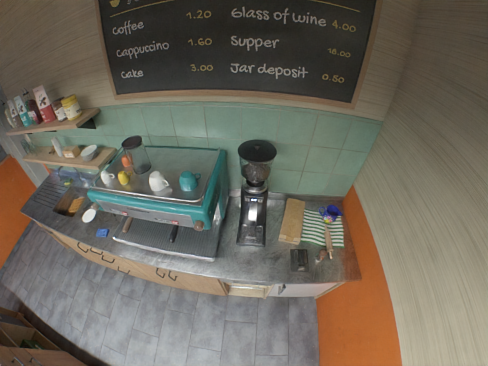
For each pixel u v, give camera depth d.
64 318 0.940
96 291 1.298
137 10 0.518
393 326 0.529
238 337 1.245
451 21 0.303
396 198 0.731
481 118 0.294
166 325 1.238
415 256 0.547
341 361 0.789
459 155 0.394
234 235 1.102
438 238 0.451
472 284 0.260
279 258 1.002
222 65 0.721
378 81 0.720
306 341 1.222
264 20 0.583
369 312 0.733
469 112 0.338
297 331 1.298
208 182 0.804
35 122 0.743
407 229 0.627
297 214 1.143
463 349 0.185
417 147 0.608
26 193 1.526
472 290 0.252
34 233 1.514
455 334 0.238
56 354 0.529
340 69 0.693
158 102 0.859
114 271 1.521
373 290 0.762
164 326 1.227
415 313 0.444
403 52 0.596
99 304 1.208
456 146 0.406
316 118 0.886
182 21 0.580
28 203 0.995
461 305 0.268
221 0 0.527
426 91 0.528
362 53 0.628
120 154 0.927
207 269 0.923
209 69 0.733
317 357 1.099
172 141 1.031
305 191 1.267
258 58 0.695
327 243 1.044
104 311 1.173
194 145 1.046
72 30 0.516
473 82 0.298
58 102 0.669
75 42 0.568
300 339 1.239
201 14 0.565
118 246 0.941
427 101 0.531
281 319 1.386
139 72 0.727
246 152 0.797
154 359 0.970
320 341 1.182
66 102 0.664
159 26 0.585
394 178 0.759
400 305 0.542
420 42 0.497
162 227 0.977
